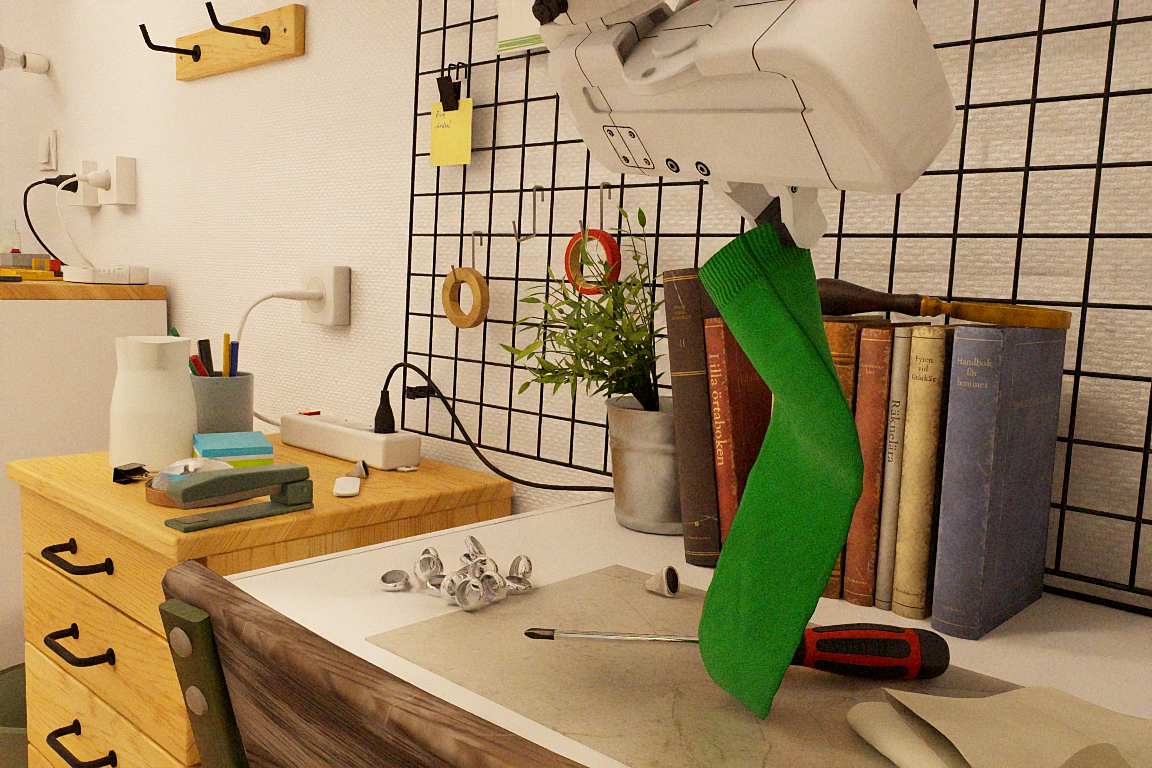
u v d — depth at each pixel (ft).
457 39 3.947
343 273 4.516
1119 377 2.303
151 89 5.838
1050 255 2.468
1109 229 2.373
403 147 4.227
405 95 4.196
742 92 1.262
